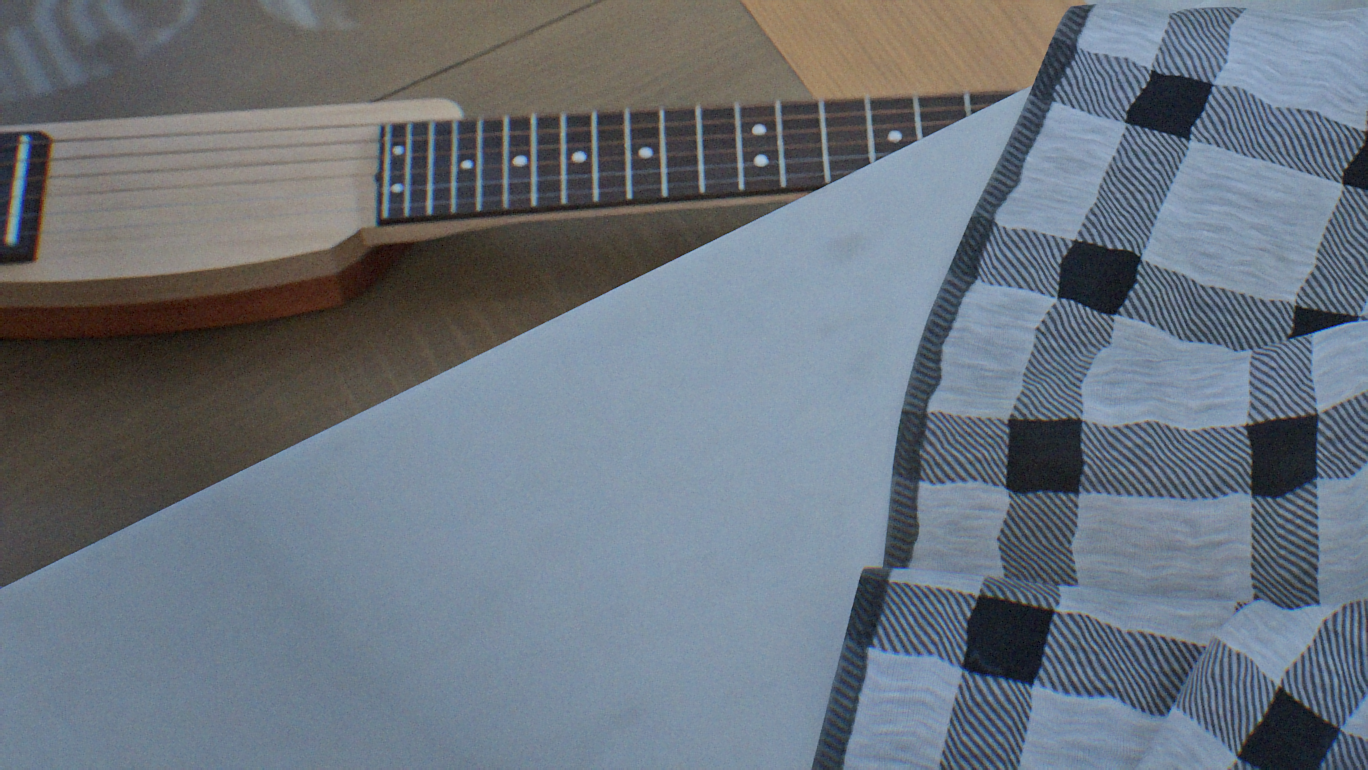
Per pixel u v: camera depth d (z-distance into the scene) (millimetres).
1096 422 474
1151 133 518
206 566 459
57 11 1484
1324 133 518
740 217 1417
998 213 506
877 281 499
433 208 1349
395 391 1347
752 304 495
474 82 1465
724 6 1502
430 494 469
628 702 447
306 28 1483
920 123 1386
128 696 445
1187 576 463
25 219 1336
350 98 1456
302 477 470
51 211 1347
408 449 474
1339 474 462
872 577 453
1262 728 423
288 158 1371
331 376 1351
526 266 1395
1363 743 424
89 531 1295
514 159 1369
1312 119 519
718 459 475
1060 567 463
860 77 1476
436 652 451
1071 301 496
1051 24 1503
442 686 448
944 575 456
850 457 476
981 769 441
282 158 1371
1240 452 473
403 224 1350
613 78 1470
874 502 471
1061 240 502
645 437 477
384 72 1467
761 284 498
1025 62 1486
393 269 1391
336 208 1354
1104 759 442
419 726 443
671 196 1358
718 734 444
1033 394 480
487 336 1368
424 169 1364
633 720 445
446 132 1378
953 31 1497
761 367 487
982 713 445
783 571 463
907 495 471
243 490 468
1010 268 500
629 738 443
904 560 463
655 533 466
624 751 442
